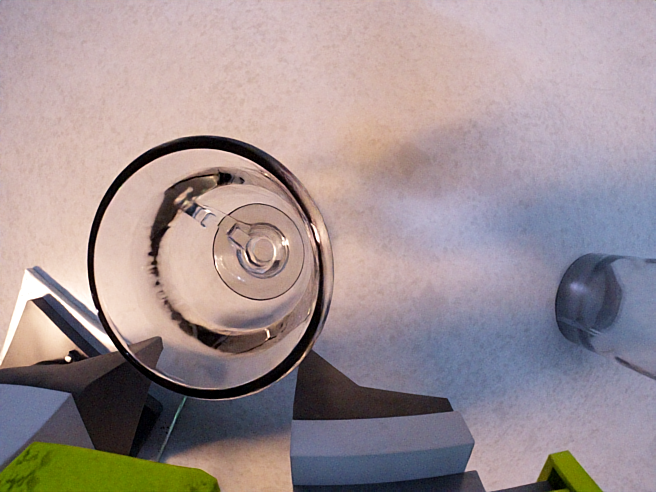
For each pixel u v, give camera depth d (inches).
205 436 10.09
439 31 9.49
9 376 3.09
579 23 9.38
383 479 2.62
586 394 9.91
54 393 2.82
